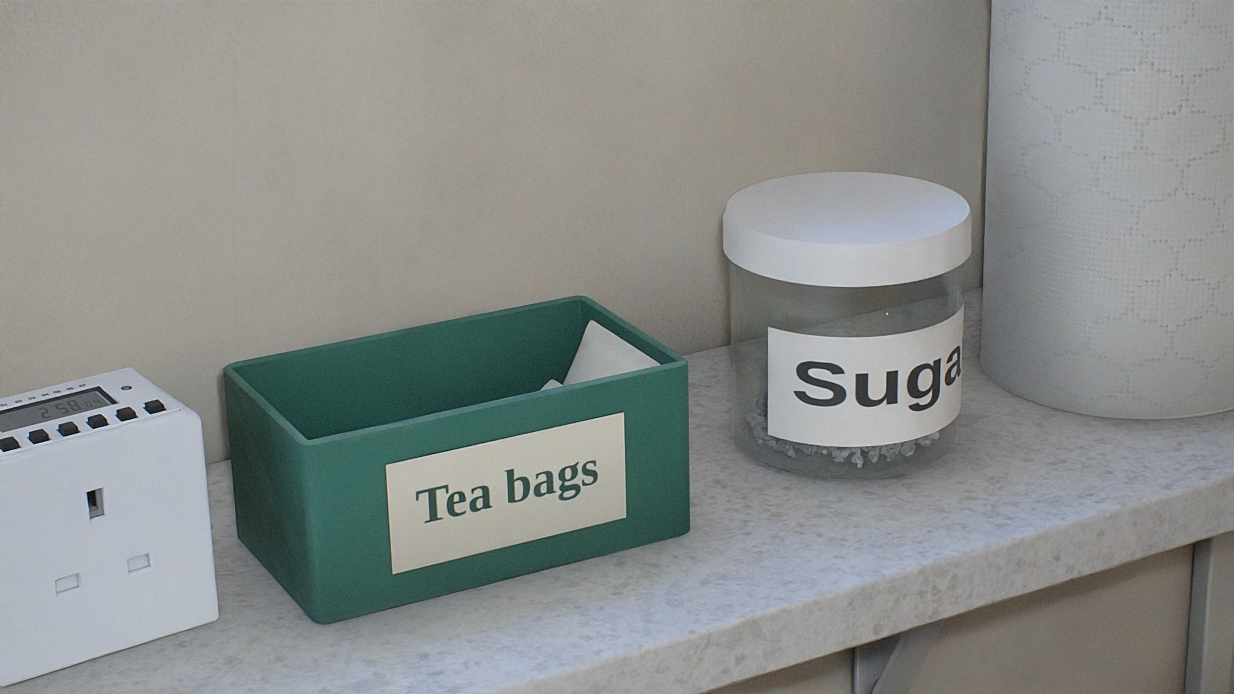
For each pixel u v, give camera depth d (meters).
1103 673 1.101
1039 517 0.776
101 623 0.695
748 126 0.909
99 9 0.768
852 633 0.738
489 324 0.794
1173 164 0.817
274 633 0.711
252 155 0.810
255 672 0.689
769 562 0.749
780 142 0.919
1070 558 0.776
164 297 0.809
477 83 0.845
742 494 0.798
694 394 0.882
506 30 0.844
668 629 0.708
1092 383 0.850
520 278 0.878
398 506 0.714
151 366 0.814
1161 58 0.804
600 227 0.889
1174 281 0.832
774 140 0.917
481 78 0.845
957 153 0.965
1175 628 1.116
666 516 0.762
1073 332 0.847
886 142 0.945
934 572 0.747
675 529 0.765
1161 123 0.812
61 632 0.688
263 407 0.722
